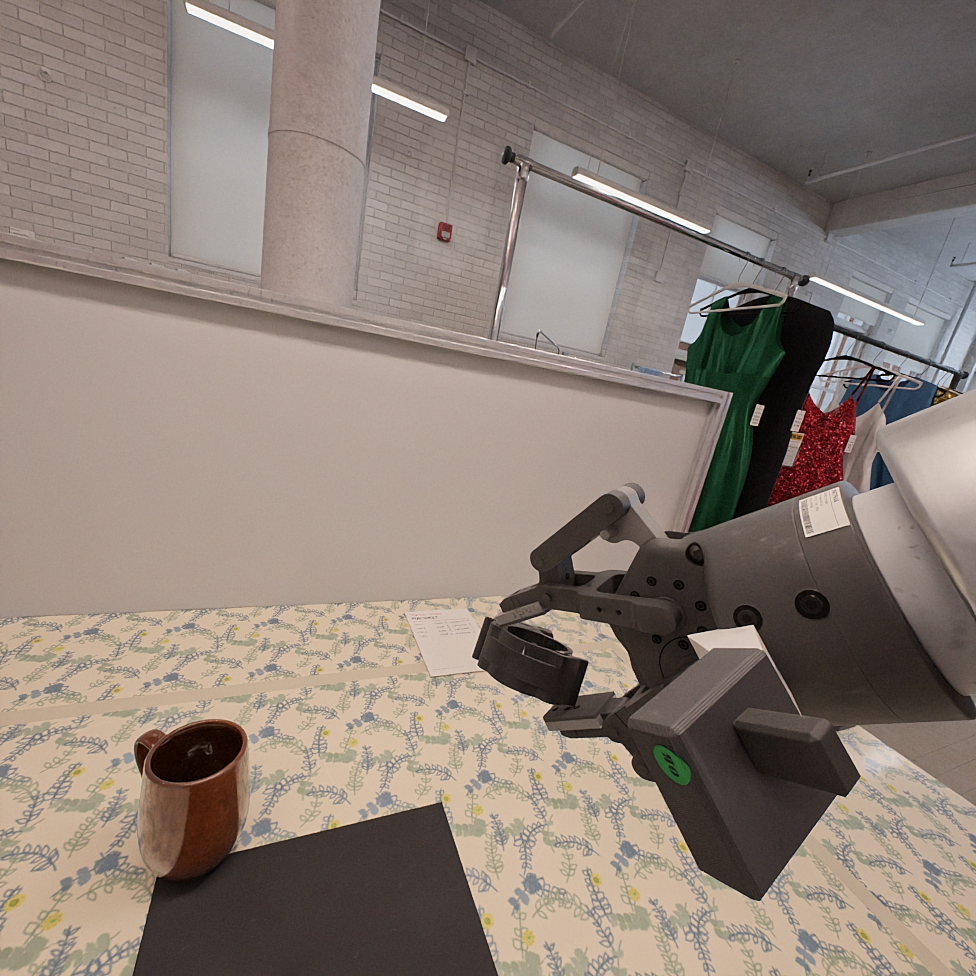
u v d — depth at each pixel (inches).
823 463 79.30
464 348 32.31
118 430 27.04
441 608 38.17
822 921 19.28
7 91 112.09
